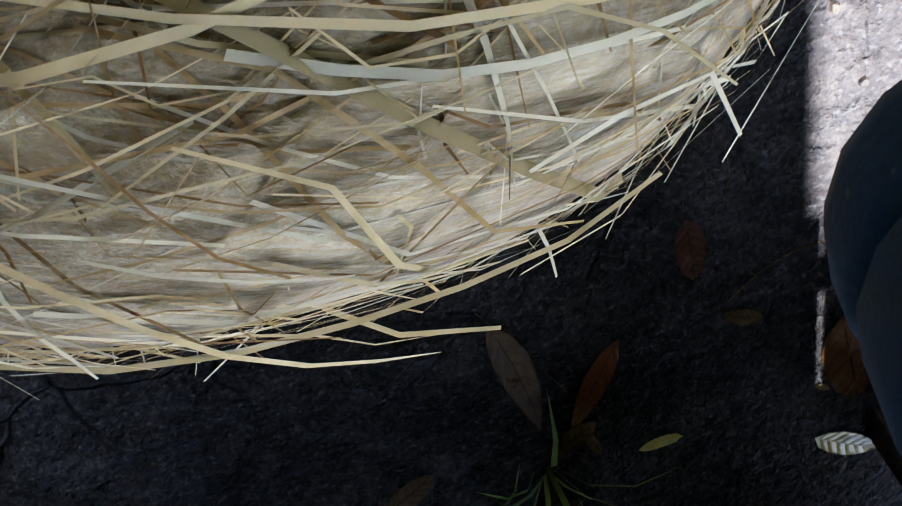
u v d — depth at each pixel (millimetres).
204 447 1419
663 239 1418
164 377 1361
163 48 82
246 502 1471
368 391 1431
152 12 80
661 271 1439
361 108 89
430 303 1391
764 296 1491
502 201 101
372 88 87
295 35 84
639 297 1451
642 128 105
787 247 1463
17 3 81
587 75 97
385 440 1471
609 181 110
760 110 1362
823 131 1394
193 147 88
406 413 1459
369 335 1394
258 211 91
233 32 82
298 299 107
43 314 99
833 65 1354
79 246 94
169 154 89
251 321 103
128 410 1372
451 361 1436
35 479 1390
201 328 109
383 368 1420
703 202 1405
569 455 1547
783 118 1373
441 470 1513
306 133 89
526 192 106
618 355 1483
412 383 1439
